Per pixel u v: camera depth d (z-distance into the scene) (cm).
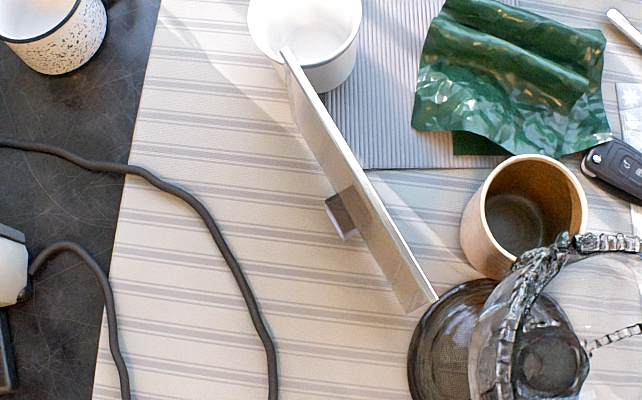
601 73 56.2
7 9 55.5
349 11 51.3
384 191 55.0
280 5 52.6
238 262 53.9
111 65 58.6
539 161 46.8
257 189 55.1
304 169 55.4
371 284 53.5
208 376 52.1
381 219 41.0
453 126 53.8
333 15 54.7
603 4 58.5
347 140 55.6
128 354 52.4
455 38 54.0
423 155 55.4
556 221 51.3
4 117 57.7
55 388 53.0
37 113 57.8
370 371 52.2
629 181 53.4
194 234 54.3
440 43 55.0
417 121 55.6
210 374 52.1
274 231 54.4
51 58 54.8
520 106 55.6
